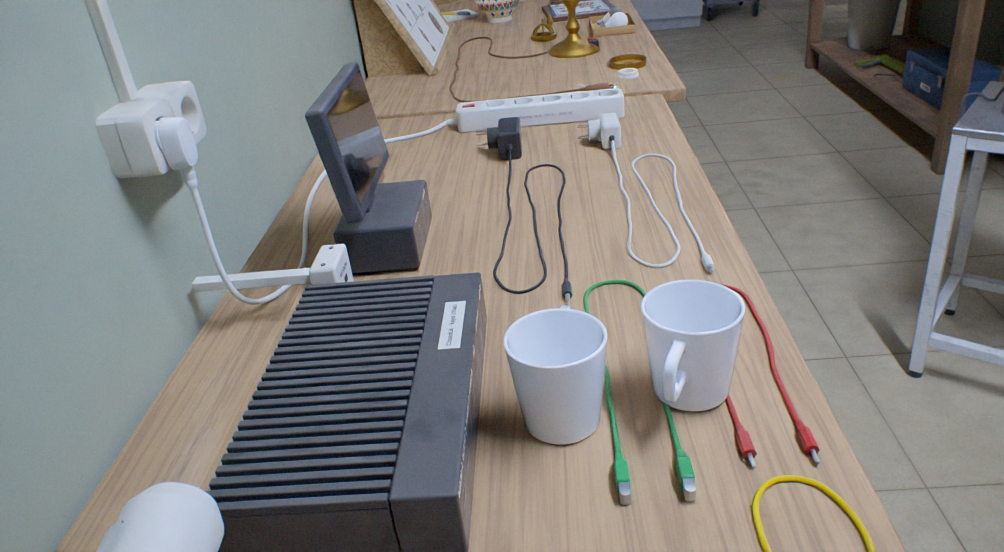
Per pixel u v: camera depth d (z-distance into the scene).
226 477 0.578
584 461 0.647
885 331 2.170
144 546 0.403
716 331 0.630
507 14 2.241
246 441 0.613
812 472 0.610
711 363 0.648
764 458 0.629
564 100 1.390
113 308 0.739
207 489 0.599
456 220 1.089
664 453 0.645
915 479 1.690
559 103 1.386
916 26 4.273
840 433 0.645
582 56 1.810
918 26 4.273
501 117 1.401
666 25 5.589
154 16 0.863
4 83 0.615
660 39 5.358
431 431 0.600
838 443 0.635
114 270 0.746
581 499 0.610
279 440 0.609
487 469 0.650
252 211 1.097
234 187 1.042
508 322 0.845
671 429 0.663
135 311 0.776
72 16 0.711
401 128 1.478
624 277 0.904
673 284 0.703
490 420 0.705
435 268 0.971
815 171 3.165
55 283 0.657
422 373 0.668
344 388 0.661
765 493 0.596
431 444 0.587
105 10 0.745
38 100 0.654
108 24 0.748
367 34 1.797
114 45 0.755
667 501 0.599
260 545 0.567
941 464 1.720
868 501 0.579
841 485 0.595
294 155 1.296
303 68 1.382
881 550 0.540
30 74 0.647
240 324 0.900
